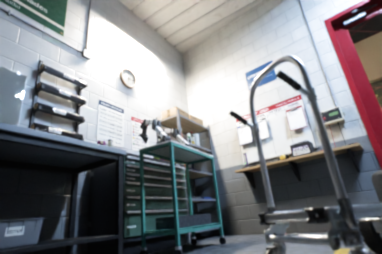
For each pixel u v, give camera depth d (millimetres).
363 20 3202
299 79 3473
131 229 2231
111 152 2011
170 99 4408
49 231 2130
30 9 2567
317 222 824
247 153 3762
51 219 2170
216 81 4521
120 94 3357
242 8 4299
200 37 4921
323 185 2990
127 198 2294
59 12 2867
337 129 3017
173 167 2130
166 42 4879
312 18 3536
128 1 3968
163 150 2469
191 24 4551
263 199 3456
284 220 965
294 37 3661
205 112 4541
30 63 2405
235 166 3874
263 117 3709
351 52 3202
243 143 3780
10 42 2303
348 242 785
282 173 3355
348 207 831
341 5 3305
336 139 3001
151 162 2674
